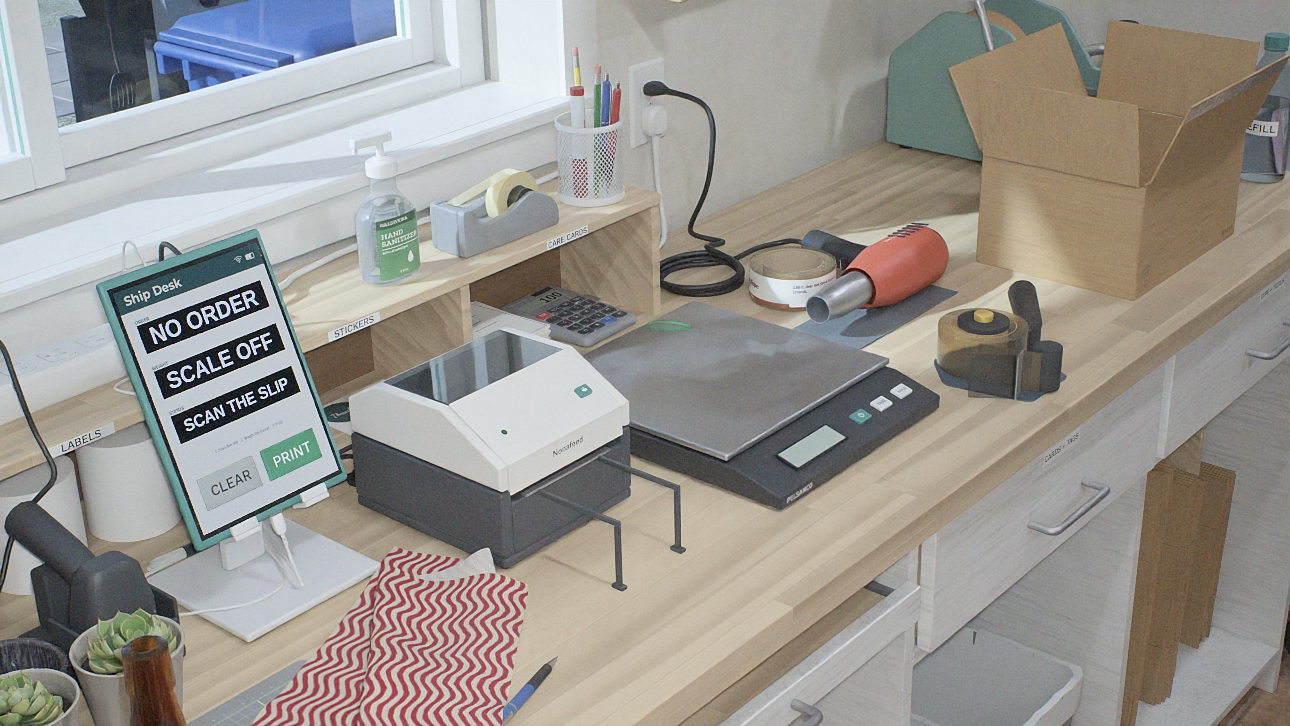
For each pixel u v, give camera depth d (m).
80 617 1.491
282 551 1.700
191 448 1.563
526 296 2.248
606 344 2.044
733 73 2.561
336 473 1.667
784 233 2.491
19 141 1.890
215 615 1.599
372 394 1.715
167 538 1.749
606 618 1.601
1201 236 2.359
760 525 1.747
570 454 1.701
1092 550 2.363
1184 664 2.920
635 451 1.874
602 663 1.536
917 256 2.220
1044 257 2.304
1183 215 2.293
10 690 1.348
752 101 2.614
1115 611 2.371
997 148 2.285
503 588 1.634
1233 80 2.390
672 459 1.841
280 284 1.879
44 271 1.755
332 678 1.515
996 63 2.380
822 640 1.775
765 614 1.601
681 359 2.001
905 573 1.840
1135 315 2.200
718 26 2.505
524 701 1.480
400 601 1.608
